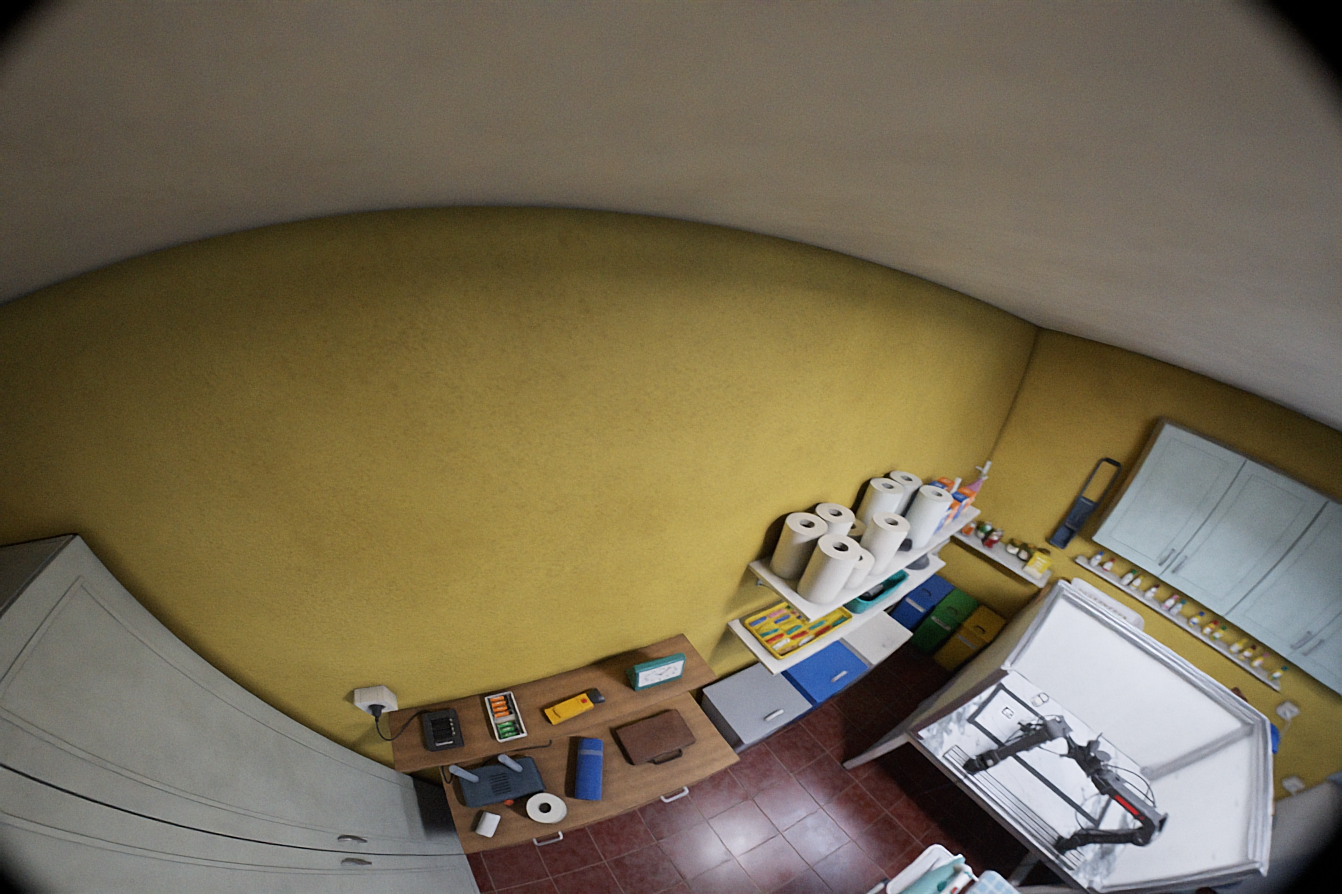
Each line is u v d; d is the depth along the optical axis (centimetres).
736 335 62.5
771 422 77.5
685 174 26.8
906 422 107.0
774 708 133.1
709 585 100.8
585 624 85.8
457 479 53.5
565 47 8.6
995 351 120.9
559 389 53.8
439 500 53.7
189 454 31.7
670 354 58.9
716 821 114.5
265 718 48.0
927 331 89.1
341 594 52.6
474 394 48.5
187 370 27.9
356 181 20.9
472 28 6.5
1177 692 49.5
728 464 78.1
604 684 91.3
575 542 70.4
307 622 51.5
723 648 133.6
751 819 114.4
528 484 59.5
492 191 30.7
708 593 103.0
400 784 83.9
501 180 27.3
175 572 35.0
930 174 17.7
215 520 36.8
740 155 21.2
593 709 83.4
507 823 72.0
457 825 67.9
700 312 57.2
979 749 87.8
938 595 202.5
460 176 24.8
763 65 9.5
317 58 5.6
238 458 35.9
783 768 140.4
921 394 103.5
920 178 19.0
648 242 47.8
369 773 72.3
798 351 70.8
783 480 90.2
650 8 6.2
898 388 95.1
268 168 13.5
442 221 35.5
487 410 50.5
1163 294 20.8
